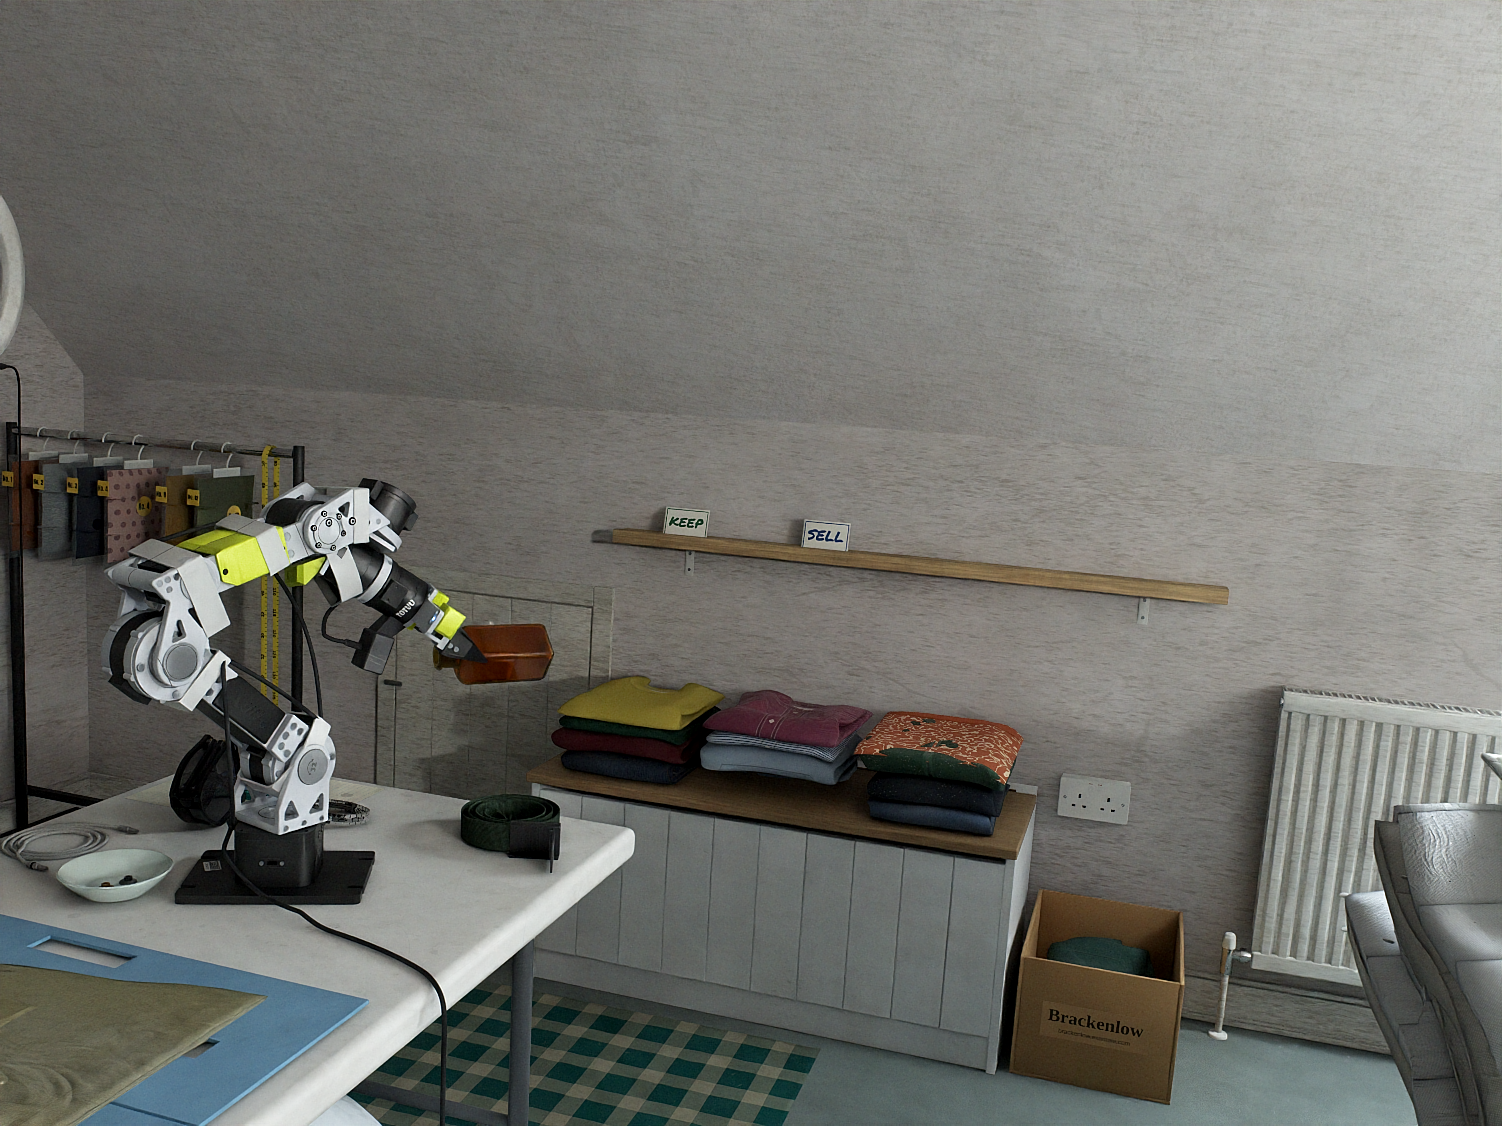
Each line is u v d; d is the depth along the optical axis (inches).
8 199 117.41
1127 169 86.21
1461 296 87.22
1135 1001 95.50
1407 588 101.42
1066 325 98.03
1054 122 84.85
